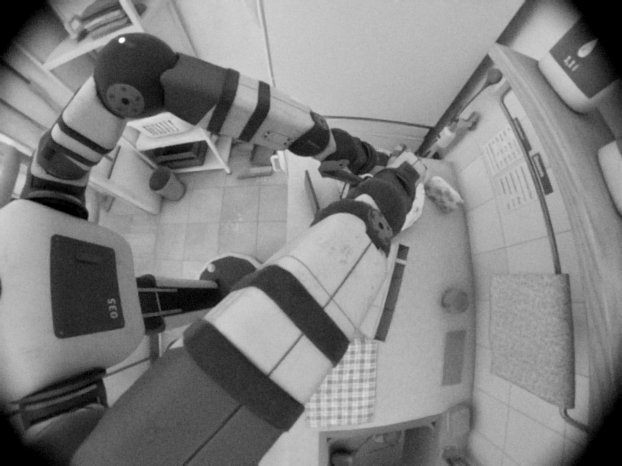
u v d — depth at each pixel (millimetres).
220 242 1513
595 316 111
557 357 157
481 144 503
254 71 1037
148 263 1475
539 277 204
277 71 485
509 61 185
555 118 159
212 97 175
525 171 359
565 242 268
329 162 277
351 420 467
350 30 362
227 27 742
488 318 480
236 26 744
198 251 1497
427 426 475
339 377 503
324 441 454
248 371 71
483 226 530
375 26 345
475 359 501
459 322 536
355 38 382
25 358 114
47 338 139
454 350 510
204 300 953
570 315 158
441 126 709
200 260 1481
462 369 498
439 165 665
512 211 413
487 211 510
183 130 1149
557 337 164
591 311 116
